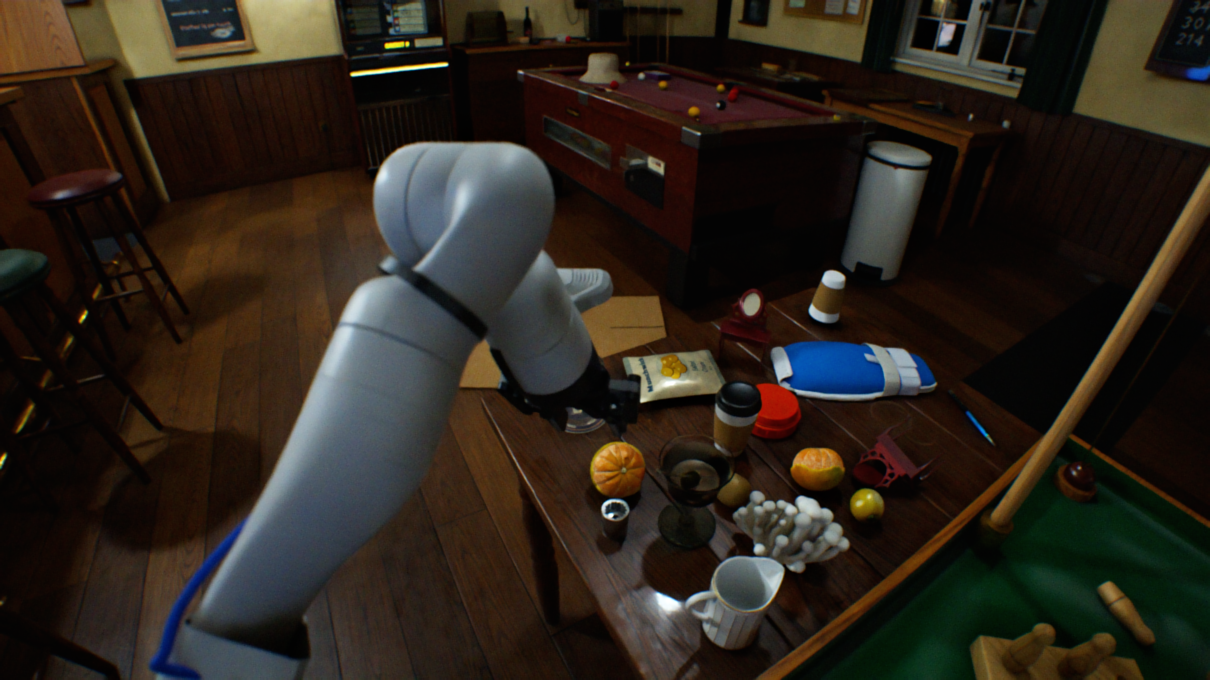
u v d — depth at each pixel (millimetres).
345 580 1298
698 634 552
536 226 282
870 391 884
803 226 2533
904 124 3303
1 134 1848
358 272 2704
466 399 1926
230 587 202
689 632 554
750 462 769
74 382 1275
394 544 1405
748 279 2753
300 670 211
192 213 3421
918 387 886
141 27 3023
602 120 2535
